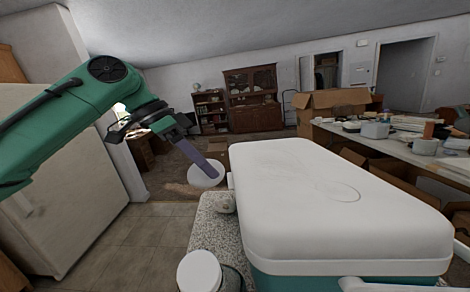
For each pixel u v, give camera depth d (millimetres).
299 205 219
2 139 158
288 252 186
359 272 187
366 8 2095
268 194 250
